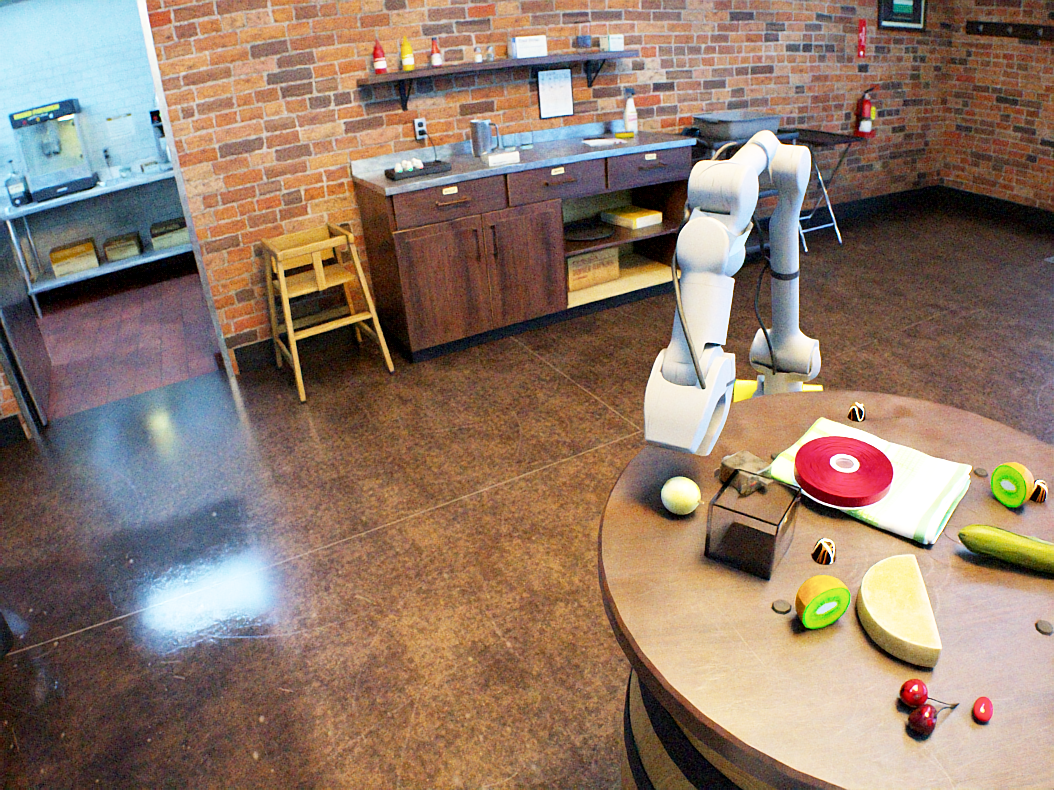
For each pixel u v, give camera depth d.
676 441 0.776
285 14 2.964
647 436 0.798
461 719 1.627
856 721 0.538
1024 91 4.765
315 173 3.357
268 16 2.932
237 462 2.789
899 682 0.565
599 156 3.390
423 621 1.935
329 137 3.315
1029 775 0.457
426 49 3.348
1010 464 0.742
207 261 3.276
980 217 5.309
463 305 3.393
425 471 2.622
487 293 3.431
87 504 2.584
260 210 3.302
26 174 4.662
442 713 1.647
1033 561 0.642
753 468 0.835
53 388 3.694
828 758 0.511
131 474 2.767
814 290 3.966
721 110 4.357
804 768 0.507
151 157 5.510
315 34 3.068
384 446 2.808
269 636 1.912
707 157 4.460
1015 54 4.715
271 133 3.173
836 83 4.740
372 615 1.969
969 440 0.887
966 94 5.256
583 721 1.593
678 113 4.213
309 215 3.432
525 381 3.214
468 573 2.102
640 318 3.770
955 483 0.762
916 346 3.206
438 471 2.615
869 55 4.788
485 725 1.606
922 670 0.572
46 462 2.918
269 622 1.963
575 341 3.567
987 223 5.137
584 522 2.274
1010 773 0.463
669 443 0.781
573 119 3.900
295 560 2.211
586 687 1.684
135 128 5.345
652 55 3.956
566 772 1.472
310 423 3.034
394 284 3.298
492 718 1.623
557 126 3.873
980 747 0.491
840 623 0.638
